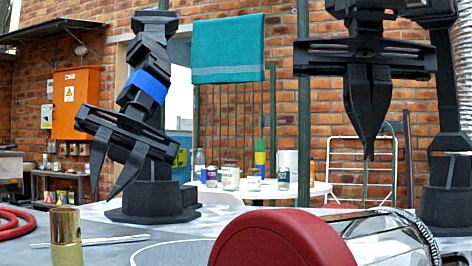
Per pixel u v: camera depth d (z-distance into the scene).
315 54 0.444
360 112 0.401
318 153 3.792
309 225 0.185
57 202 4.713
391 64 0.409
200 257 0.414
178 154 9.544
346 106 0.435
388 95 0.396
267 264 0.192
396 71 0.431
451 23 0.696
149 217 0.886
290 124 3.900
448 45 0.717
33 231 0.548
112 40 4.726
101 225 0.627
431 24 0.723
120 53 4.752
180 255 0.418
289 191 2.265
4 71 5.334
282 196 2.206
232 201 1.867
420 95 3.434
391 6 0.343
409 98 3.473
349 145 3.683
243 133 3.739
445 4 0.619
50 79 5.044
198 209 1.069
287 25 3.918
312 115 3.818
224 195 1.873
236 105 3.814
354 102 0.400
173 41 9.464
